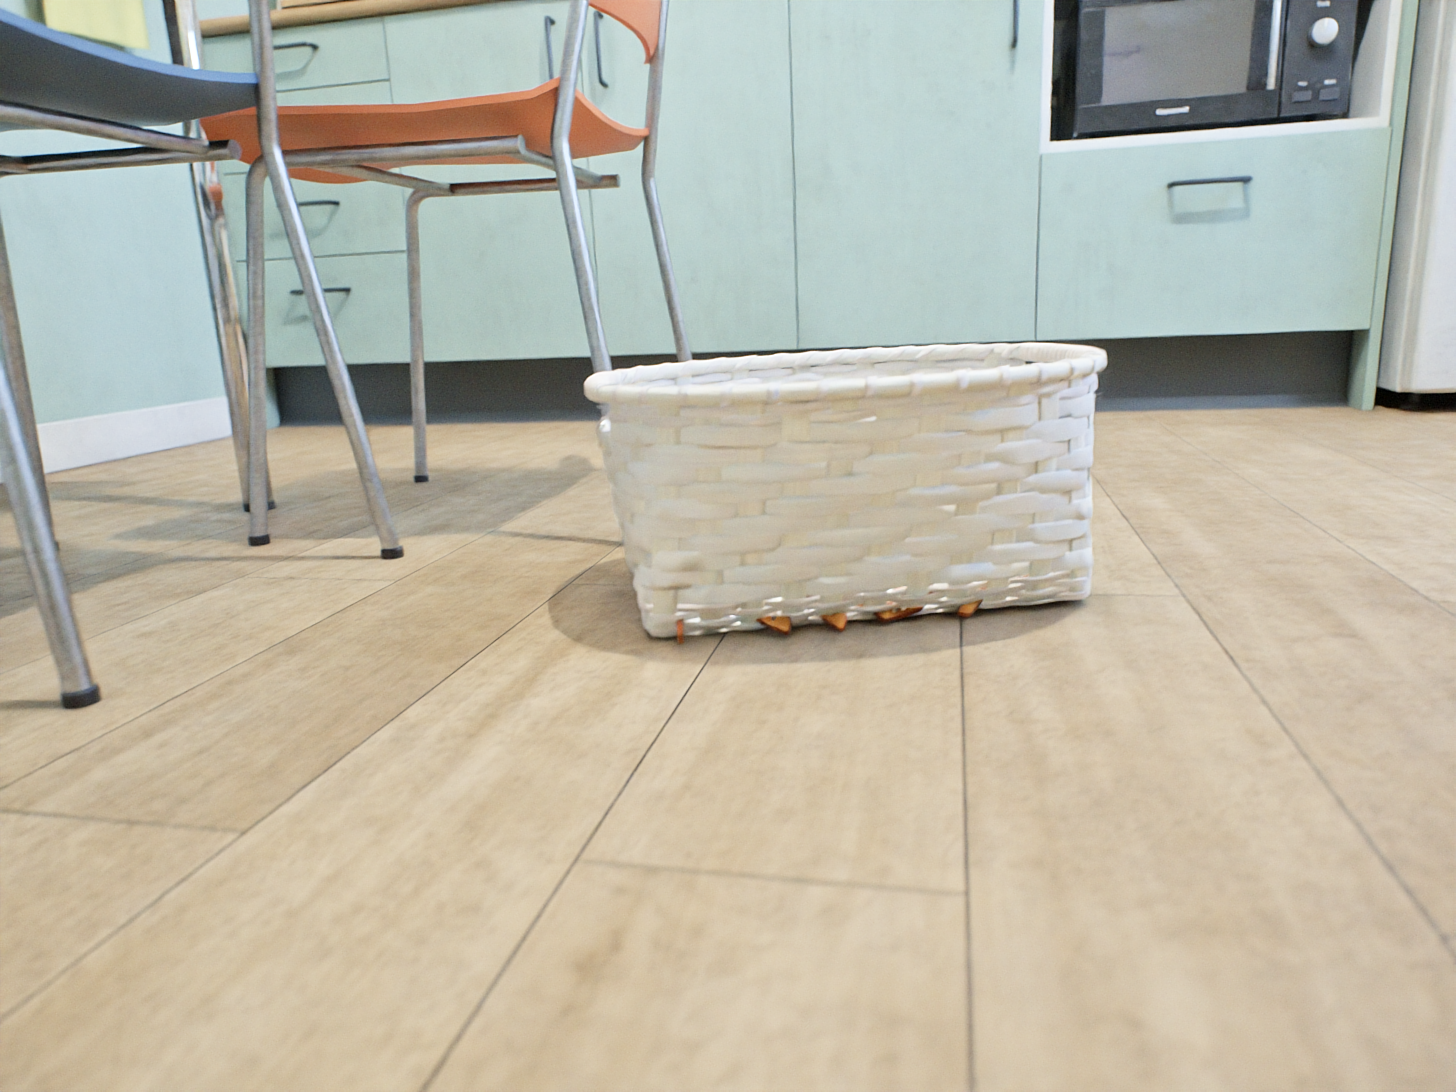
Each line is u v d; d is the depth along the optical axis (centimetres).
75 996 38.7
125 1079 34.3
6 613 92.1
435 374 232.0
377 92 210.5
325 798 53.7
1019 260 190.7
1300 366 191.6
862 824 48.5
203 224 126.7
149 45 196.4
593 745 58.7
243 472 134.4
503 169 208.5
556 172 100.9
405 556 106.8
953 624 76.9
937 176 190.3
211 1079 34.1
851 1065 33.4
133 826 51.7
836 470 70.6
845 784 52.6
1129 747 55.3
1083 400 74.2
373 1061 34.6
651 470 72.6
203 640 81.6
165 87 83.9
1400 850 44.3
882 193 193.2
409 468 168.0
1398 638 69.7
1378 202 175.4
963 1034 34.6
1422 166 171.1
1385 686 61.8
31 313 179.9
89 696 68.4
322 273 223.4
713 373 99.1
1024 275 191.2
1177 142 181.7
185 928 42.7
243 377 131.8
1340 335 188.8
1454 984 35.9
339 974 39.2
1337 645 68.9
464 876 45.7
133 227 202.1
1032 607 80.1
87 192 191.2
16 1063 35.3
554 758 57.2
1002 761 54.3
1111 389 200.2
